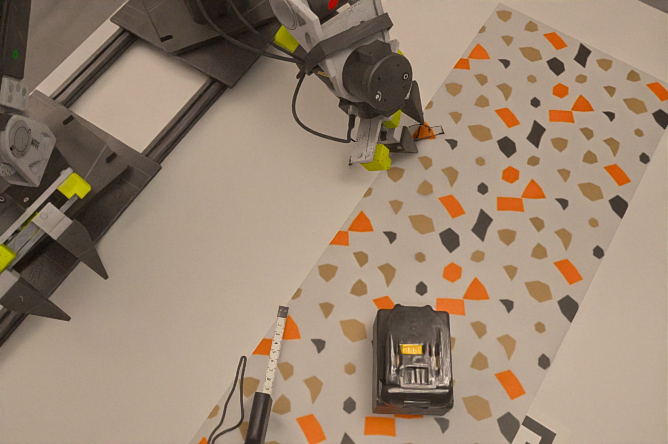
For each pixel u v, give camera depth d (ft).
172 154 2.595
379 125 2.360
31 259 2.295
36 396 2.176
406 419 2.172
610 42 2.903
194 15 2.700
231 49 2.721
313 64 2.020
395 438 2.145
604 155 2.640
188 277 2.373
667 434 2.173
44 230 1.879
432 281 2.386
